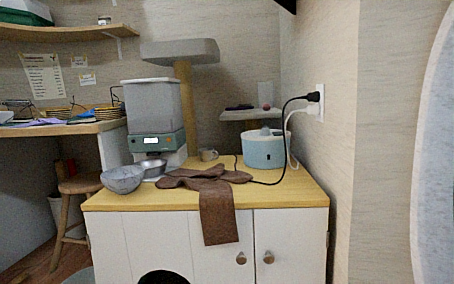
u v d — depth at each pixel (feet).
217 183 2.467
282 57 4.394
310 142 2.833
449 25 1.487
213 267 2.240
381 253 1.839
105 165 3.123
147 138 2.997
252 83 4.748
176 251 2.232
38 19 4.316
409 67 1.574
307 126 2.931
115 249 2.275
